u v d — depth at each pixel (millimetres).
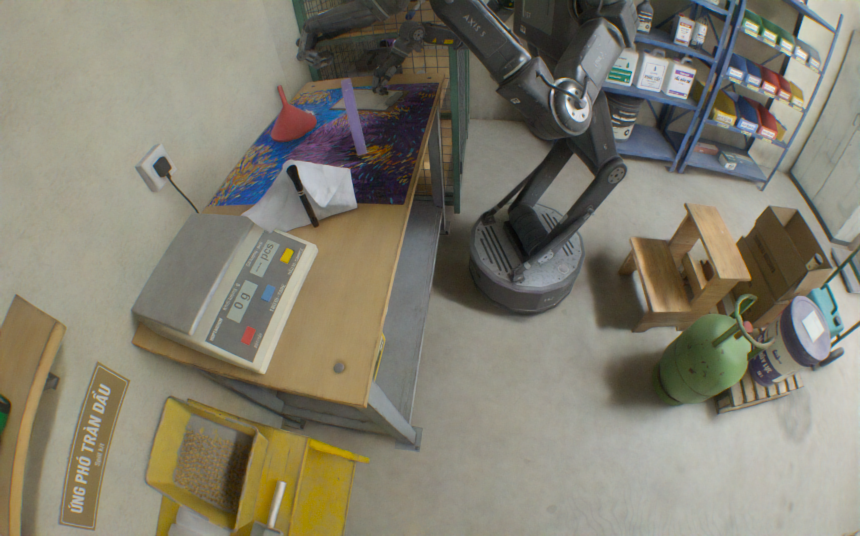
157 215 627
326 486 932
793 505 702
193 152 720
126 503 425
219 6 650
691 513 868
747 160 1960
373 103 1031
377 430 1055
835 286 1364
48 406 295
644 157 2193
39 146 274
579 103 427
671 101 1668
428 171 1948
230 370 510
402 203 729
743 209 1850
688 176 2063
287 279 574
